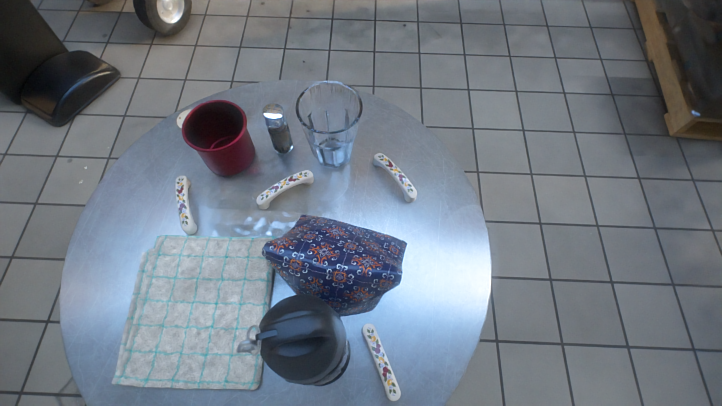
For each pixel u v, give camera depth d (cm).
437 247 53.3
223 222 54.7
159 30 162.2
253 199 56.4
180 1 165.8
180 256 51.0
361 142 60.8
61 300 49.9
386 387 43.7
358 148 60.3
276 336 24.7
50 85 147.1
